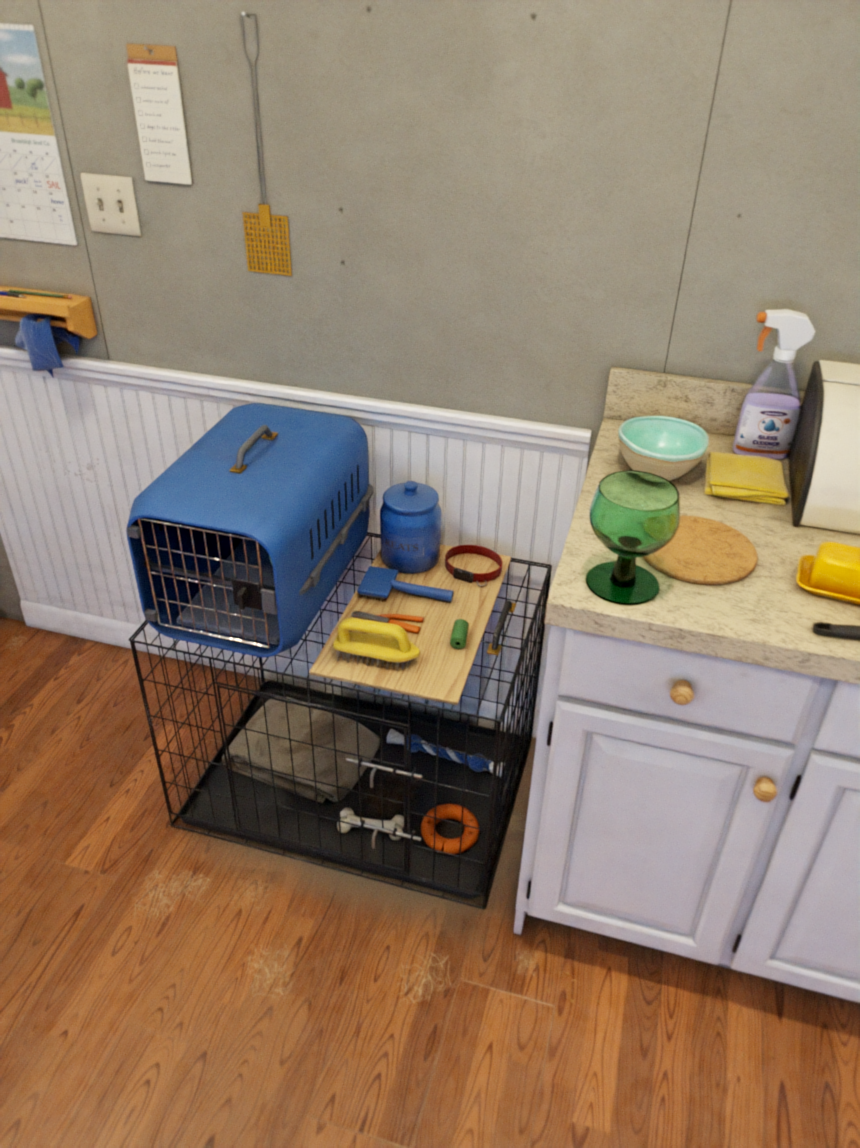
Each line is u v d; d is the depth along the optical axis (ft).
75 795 7.059
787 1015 5.729
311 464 5.602
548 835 5.320
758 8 4.485
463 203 5.411
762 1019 5.705
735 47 4.601
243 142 5.581
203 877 6.476
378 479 6.665
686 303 5.368
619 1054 5.512
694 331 5.445
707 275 5.247
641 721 4.647
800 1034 5.632
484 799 7.057
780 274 5.134
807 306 5.188
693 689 4.423
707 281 5.266
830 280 5.078
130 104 5.649
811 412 4.875
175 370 6.651
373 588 6.067
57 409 7.159
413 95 5.156
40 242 6.382
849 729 4.293
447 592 6.057
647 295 5.406
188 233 6.023
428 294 5.788
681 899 5.311
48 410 7.191
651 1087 5.359
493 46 4.905
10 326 6.862
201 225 5.965
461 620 5.786
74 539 7.923
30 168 6.070
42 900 6.302
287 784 7.051
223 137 5.599
